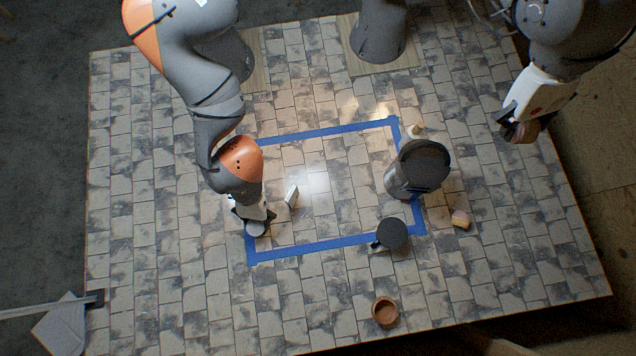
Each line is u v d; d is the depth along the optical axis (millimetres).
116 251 1158
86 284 1128
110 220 1189
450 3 1439
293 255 1148
